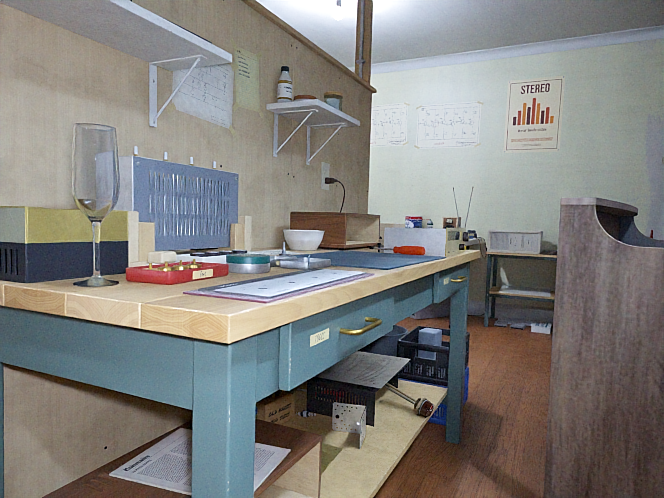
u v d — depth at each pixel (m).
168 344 0.590
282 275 0.789
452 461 1.746
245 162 1.554
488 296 4.053
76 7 0.881
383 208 4.918
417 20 3.761
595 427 1.267
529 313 4.337
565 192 4.176
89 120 1.047
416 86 4.705
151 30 0.975
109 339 0.636
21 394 0.950
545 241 4.264
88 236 0.740
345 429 1.503
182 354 0.580
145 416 1.237
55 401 1.015
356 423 1.494
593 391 1.266
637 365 1.206
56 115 0.981
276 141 1.699
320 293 0.663
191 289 0.647
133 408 1.201
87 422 1.086
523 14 3.614
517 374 2.793
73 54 1.007
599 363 1.255
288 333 0.636
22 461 0.961
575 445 1.297
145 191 0.921
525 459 1.781
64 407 1.034
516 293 3.982
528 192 4.306
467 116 4.505
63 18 0.933
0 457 0.822
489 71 4.402
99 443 1.118
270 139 1.676
